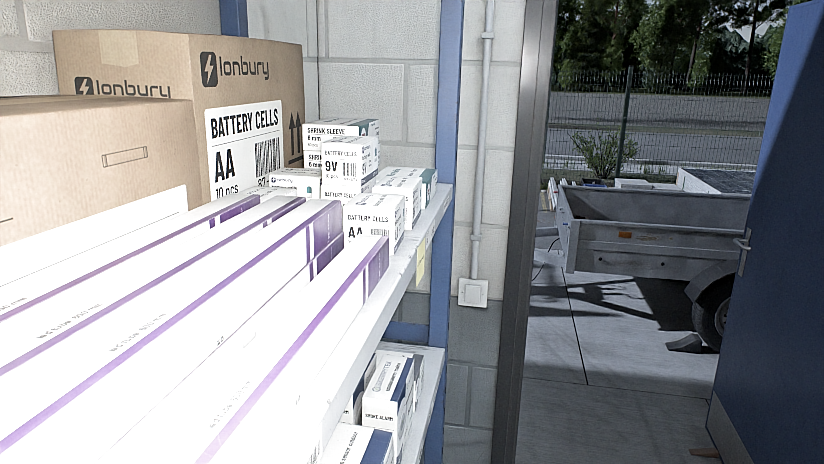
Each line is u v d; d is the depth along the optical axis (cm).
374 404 74.4
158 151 52.8
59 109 42.4
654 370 346.5
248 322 38.6
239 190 75.0
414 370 92.7
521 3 142.2
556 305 438.6
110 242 47.3
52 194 41.0
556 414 299.8
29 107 43.2
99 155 45.3
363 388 79.9
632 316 422.2
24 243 38.9
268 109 81.5
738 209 462.6
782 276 219.0
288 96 88.2
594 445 275.7
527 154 150.9
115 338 28.4
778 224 226.3
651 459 266.7
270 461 30.1
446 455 183.4
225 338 35.7
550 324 405.6
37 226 39.9
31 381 24.5
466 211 159.7
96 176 45.1
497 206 157.5
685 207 470.0
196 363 32.4
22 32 62.9
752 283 246.7
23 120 38.2
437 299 110.2
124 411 26.3
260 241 44.4
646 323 411.0
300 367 35.0
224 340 35.6
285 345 35.3
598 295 460.2
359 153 71.3
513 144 152.1
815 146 202.0
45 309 32.8
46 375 25.0
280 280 43.9
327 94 158.0
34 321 30.1
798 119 216.8
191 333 31.6
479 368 172.5
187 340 31.3
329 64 155.5
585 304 441.9
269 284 41.9
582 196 483.4
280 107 85.5
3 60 60.6
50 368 25.5
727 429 260.5
